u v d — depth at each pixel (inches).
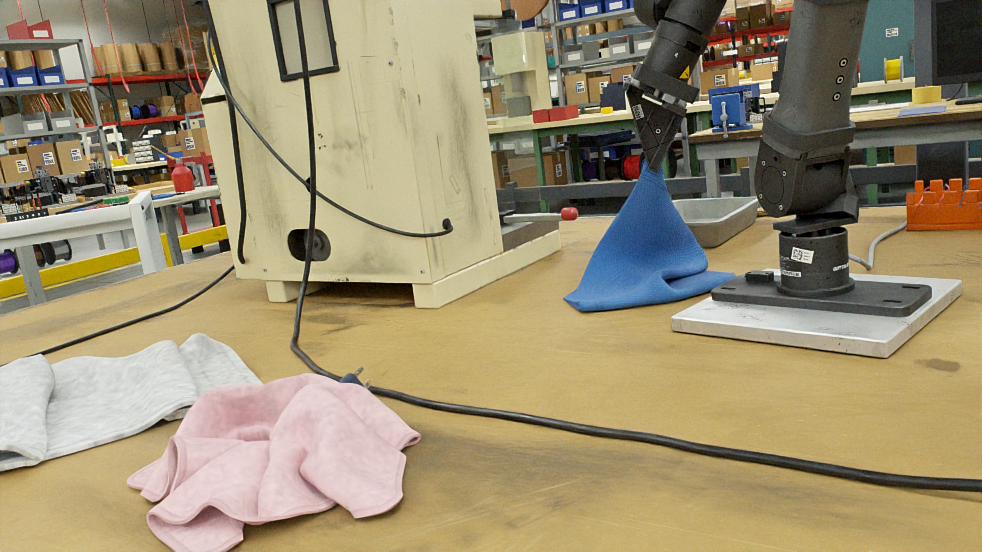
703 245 44.24
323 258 43.09
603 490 19.37
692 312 30.53
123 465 24.86
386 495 19.56
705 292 35.16
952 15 115.48
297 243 44.37
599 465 20.67
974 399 21.55
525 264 45.62
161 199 107.88
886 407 21.78
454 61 39.74
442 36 38.90
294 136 40.92
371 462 21.21
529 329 33.50
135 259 192.59
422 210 37.72
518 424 23.94
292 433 22.07
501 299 39.14
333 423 21.35
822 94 27.21
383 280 40.04
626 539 17.16
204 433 23.49
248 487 20.16
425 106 37.84
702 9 34.15
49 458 26.03
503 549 17.41
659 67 35.06
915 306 27.21
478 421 24.57
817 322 27.45
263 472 21.64
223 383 31.01
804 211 29.62
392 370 30.55
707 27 34.59
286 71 40.29
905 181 159.55
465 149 40.59
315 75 39.11
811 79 26.93
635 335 30.83
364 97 37.78
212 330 40.74
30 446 25.65
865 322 26.80
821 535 16.37
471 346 32.23
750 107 135.71
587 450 21.61
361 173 39.07
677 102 34.85
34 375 30.35
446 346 32.68
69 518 21.71
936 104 122.67
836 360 25.60
